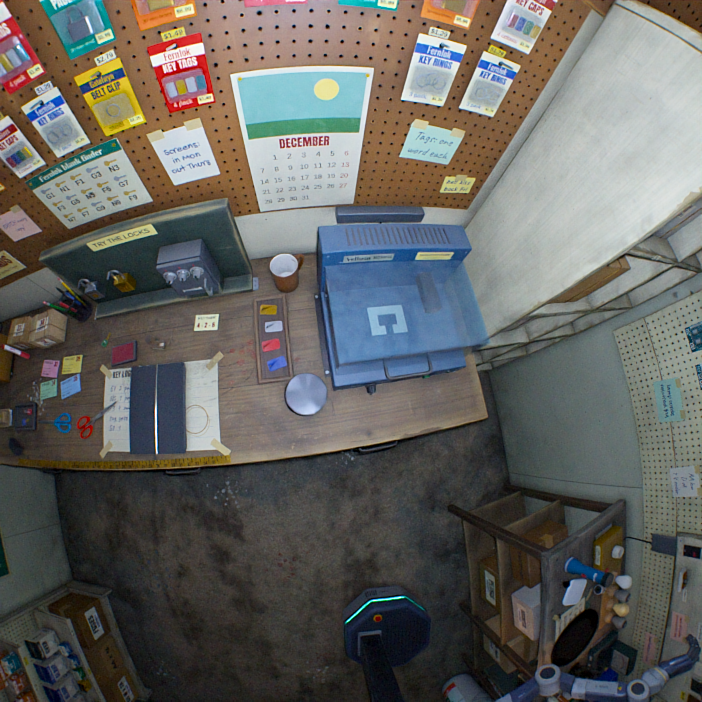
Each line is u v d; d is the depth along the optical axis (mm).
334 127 421
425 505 1505
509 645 863
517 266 595
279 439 673
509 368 1562
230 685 972
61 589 844
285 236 747
